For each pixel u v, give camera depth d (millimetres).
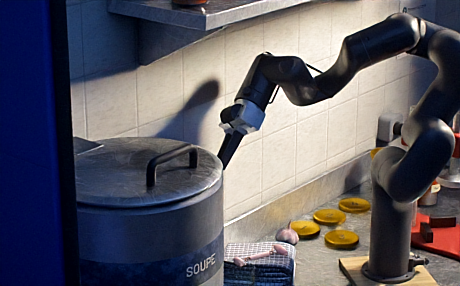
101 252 1738
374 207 2413
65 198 988
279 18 2587
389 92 3113
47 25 932
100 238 1730
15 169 1012
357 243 2673
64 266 1016
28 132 983
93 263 1748
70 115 966
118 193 1729
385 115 3101
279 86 2413
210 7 2014
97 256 1743
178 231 1750
